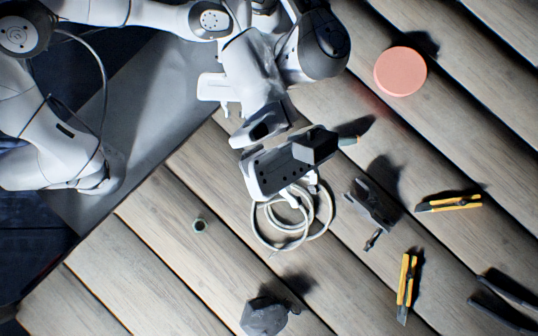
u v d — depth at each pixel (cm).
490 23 121.5
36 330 110.7
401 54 117.8
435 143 117.3
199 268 112.6
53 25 79.5
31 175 93.4
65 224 169.0
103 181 118.5
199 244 113.4
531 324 111.5
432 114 118.3
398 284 112.4
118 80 135.2
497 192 115.6
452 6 122.2
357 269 112.9
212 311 112.9
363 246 113.6
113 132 133.1
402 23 121.5
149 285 112.1
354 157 116.5
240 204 115.0
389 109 118.3
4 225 168.9
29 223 169.0
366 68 119.9
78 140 94.2
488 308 110.6
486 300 112.0
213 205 114.9
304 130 73.1
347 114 118.0
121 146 132.5
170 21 102.0
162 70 135.7
